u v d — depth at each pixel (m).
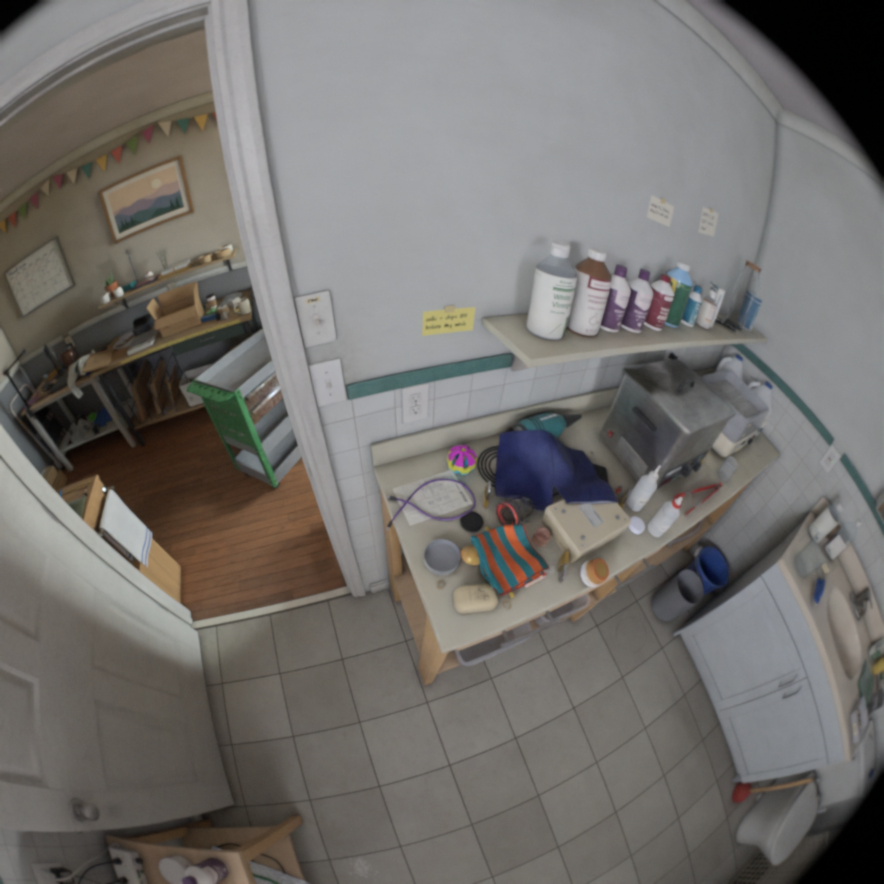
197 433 2.577
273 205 0.464
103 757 0.555
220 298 2.414
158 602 1.345
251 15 0.182
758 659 0.752
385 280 0.644
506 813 0.953
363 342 0.737
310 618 1.618
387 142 0.435
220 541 1.926
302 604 1.663
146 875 0.382
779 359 0.818
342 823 0.981
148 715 0.863
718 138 0.362
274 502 2.090
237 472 2.272
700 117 0.325
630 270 0.735
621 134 0.428
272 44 0.244
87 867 0.279
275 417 2.111
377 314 0.696
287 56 0.270
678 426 0.687
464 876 0.770
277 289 0.584
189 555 1.870
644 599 1.492
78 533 0.923
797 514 0.844
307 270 0.586
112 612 0.939
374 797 1.061
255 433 1.760
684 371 0.820
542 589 0.740
